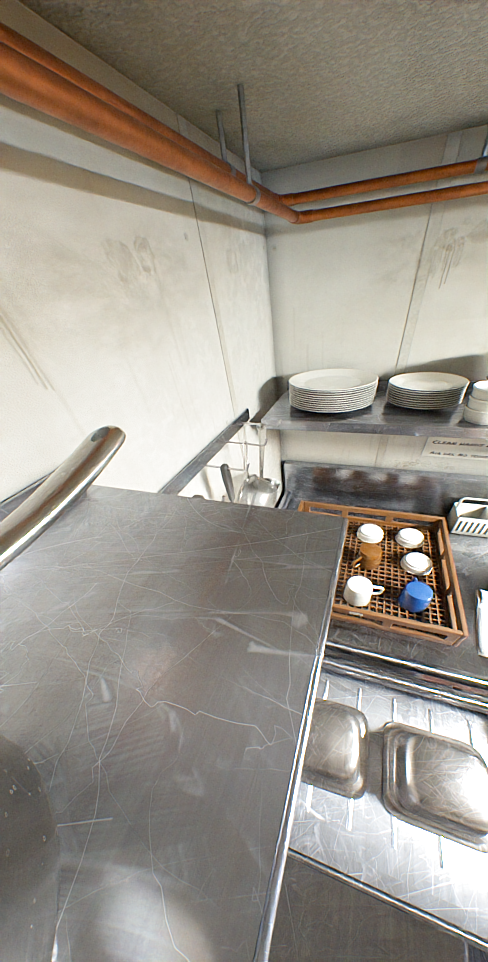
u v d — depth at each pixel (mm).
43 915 103
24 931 95
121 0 256
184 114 432
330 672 751
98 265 352
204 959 101
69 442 354
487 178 611
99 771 144
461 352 841
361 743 615
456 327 803
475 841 500
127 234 383
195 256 520
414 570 985
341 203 696
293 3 275
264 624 198
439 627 769
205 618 205
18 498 303
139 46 305
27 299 289
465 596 926
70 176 307
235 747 147
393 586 966
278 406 930
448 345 837
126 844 124
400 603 906
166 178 429
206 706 162
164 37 297
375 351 901
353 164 648
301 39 318
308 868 674
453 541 1112
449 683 753
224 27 293
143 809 132
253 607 209
